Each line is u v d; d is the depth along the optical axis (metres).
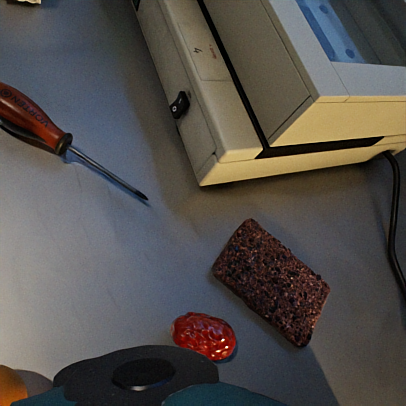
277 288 0.266
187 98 0.267
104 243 0.237
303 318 0.264
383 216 0.368
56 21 0.304
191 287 0.248
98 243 0.235
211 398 0.052
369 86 0.230
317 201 0.338
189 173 0.291
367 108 0.242
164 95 0.317
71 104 0.273
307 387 0.251
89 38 0.310
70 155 0.254
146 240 0.250
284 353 0.255
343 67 0.227
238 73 0.266
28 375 0.189
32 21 0.293
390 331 0.304
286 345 0.258
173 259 0.252
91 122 0.274
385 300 0.318
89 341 0.208
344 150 0.317
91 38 0.311
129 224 0.250
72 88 0.280
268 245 0.280
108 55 0.311
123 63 0.314
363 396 0.266
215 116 0.243
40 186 0.236
